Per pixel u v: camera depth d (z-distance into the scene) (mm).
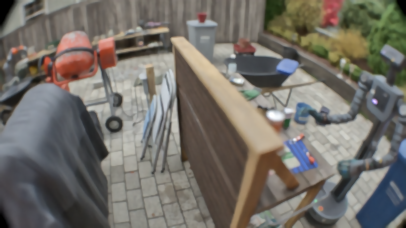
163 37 4677
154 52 5167
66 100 1197
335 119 1036
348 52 4343
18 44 3408
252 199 719
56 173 801
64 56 1855
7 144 596
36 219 572
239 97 759
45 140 823
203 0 4844
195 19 5110
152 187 1905
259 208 781
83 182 1174
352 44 4090
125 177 1983
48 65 1983
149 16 4662
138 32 4546
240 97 759
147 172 2057
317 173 914
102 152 1912
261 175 634
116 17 4361
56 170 815
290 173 749
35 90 1039
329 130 2634
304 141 1112
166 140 1831
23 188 582
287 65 2557
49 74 2020
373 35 3665
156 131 1816
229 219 971
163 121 1712
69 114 1202
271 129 610
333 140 2454
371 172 1919
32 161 669
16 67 3261
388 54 713
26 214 558
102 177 1626
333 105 3206
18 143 641
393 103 759
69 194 875
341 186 1421
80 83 3816
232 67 1659
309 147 1070
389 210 1017
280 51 5139
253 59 2963
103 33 4471
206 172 1248
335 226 1450
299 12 5167
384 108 829
